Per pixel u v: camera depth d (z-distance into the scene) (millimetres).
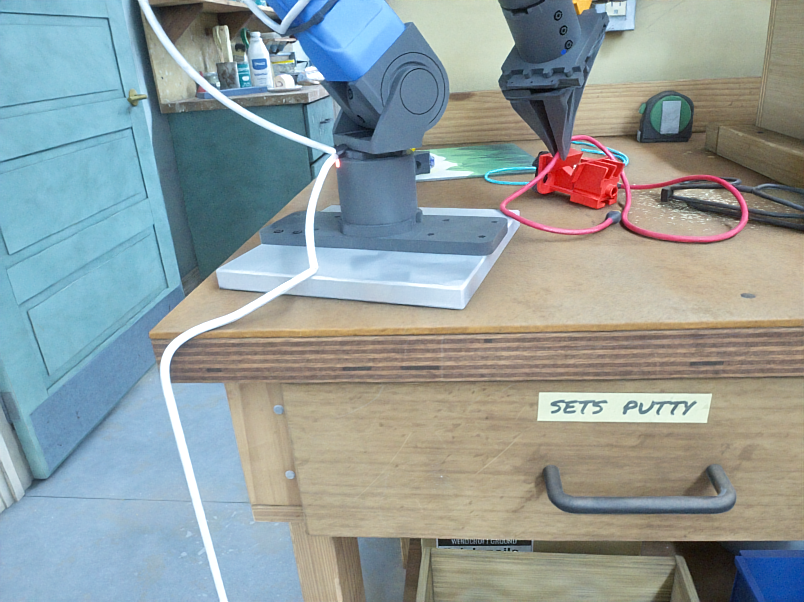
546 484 403
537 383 392
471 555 843
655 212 570
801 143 647
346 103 469
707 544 1023
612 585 831
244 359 396
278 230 501
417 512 444
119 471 1680
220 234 2723
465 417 407
